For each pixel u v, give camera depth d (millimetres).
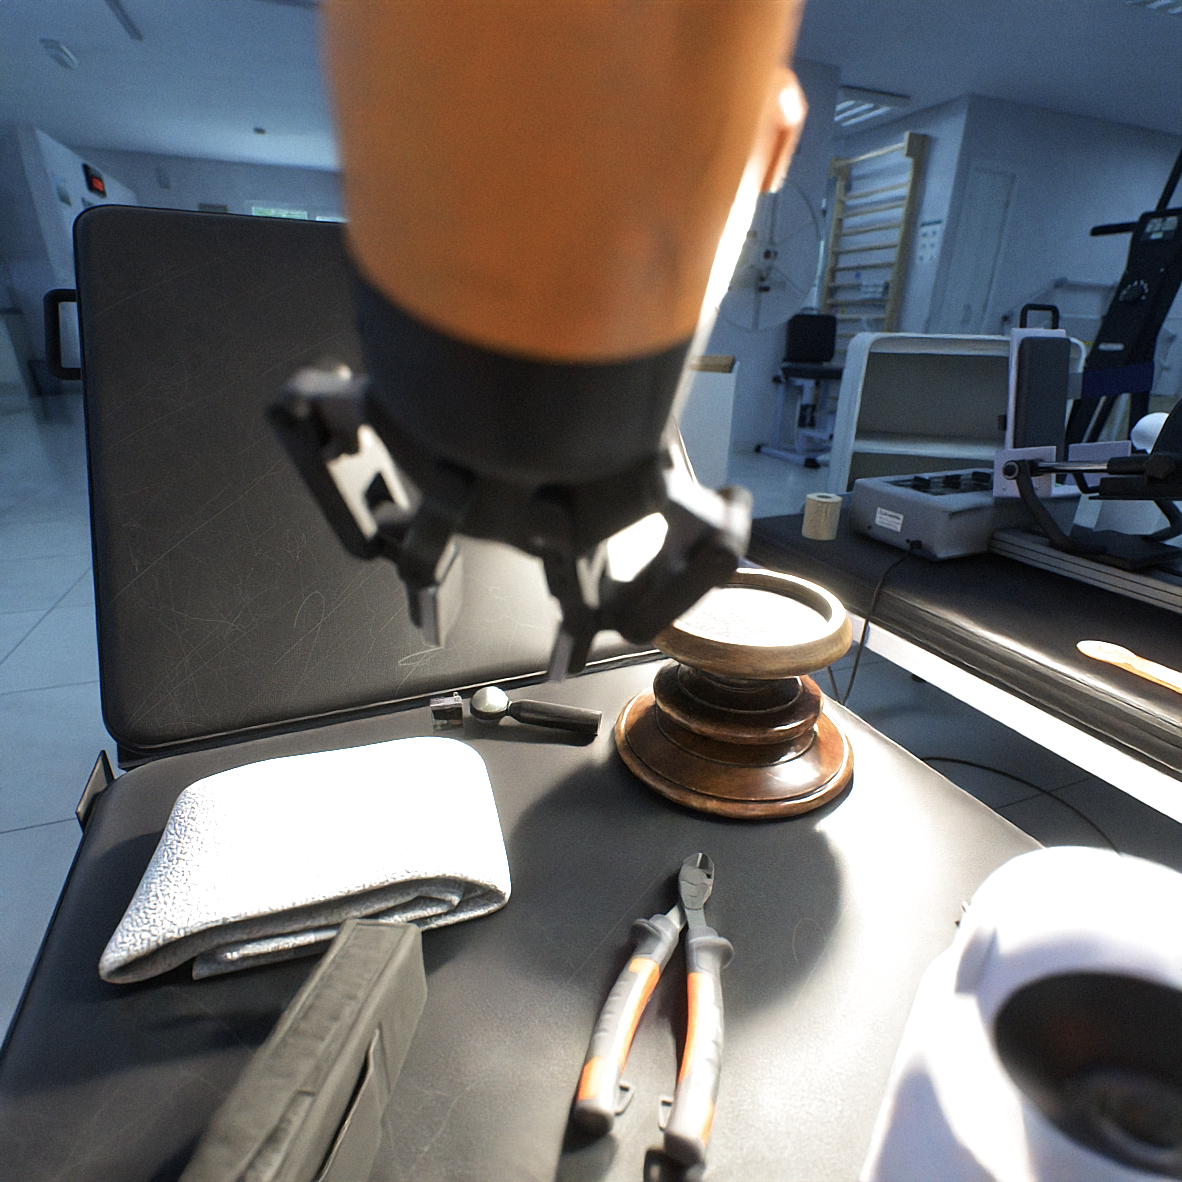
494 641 737
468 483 169
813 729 595
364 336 134
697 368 1907
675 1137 302
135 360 715
